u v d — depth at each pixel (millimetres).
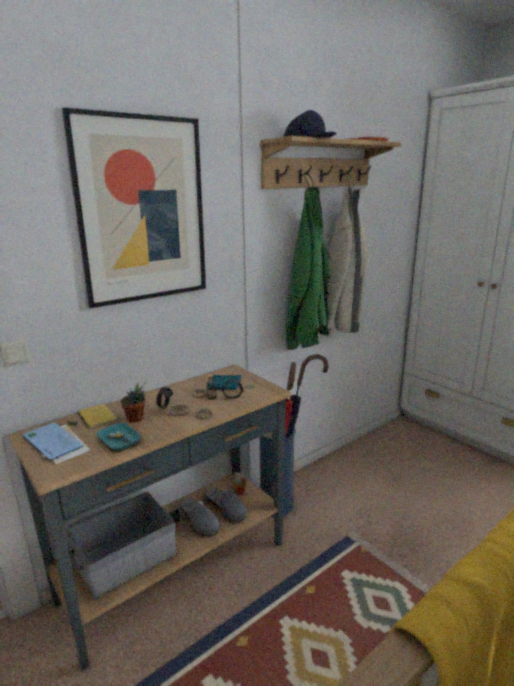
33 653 1672
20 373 1584
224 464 2317
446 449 2872
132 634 1736
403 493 2481
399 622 721
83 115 1488
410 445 2921
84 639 1573
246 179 1958
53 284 1576
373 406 3048
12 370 1565
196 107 1734
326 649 1663
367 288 2679
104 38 1479
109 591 1662
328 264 2176
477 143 2433
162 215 1749
